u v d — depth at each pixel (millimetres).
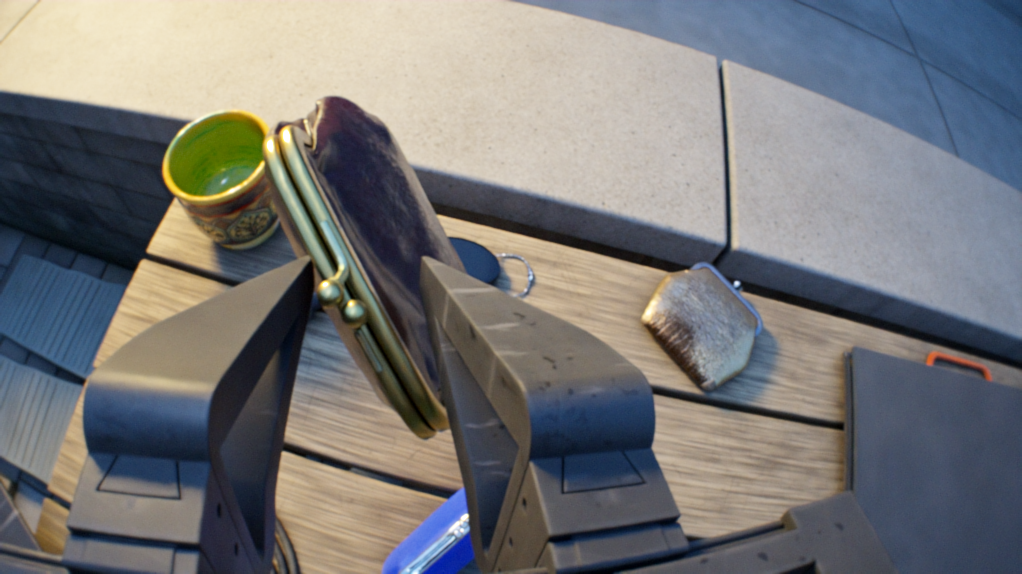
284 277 116
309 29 592
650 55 625
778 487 391
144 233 841
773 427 416
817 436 414
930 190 587
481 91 563
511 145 532
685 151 554
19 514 283
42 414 778
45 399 792
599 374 80
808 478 396
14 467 782
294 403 390
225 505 70
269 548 96
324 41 583
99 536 53
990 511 364
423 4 629
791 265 505
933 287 512
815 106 625
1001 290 526
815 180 561
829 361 449
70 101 520
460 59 585
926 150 626
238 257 441
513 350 88
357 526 354
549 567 65
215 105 526
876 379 423
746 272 532
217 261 437
